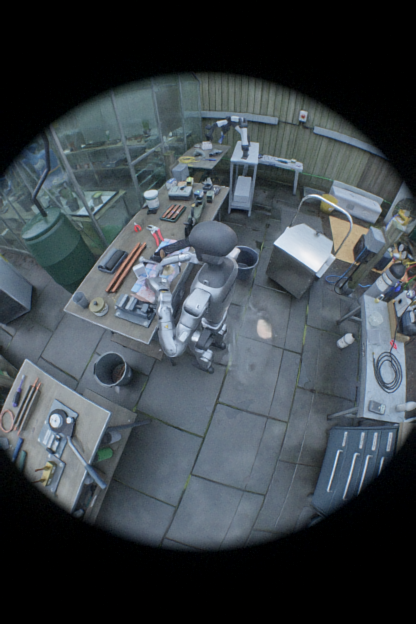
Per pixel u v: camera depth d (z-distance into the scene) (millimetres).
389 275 1242
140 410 1508
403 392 972
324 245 1541
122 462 1301
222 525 1041
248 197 2460
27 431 675
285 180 3065
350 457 886
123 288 1106
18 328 1927
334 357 1630
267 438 1360
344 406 1413
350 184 2596
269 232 2438
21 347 1802
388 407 945
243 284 2053
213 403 1520
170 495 1176
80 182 3652
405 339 1101
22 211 1790
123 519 1060
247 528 1014
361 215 2566
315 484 1135
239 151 2113
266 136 2516
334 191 2521
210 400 1532
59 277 1387
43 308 2037
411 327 986
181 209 1410
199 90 1907
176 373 1650
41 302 2082
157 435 1410
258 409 1475
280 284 1937
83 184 3573
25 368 827
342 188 2647
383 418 918
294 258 1568
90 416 725
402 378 1010
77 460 632
